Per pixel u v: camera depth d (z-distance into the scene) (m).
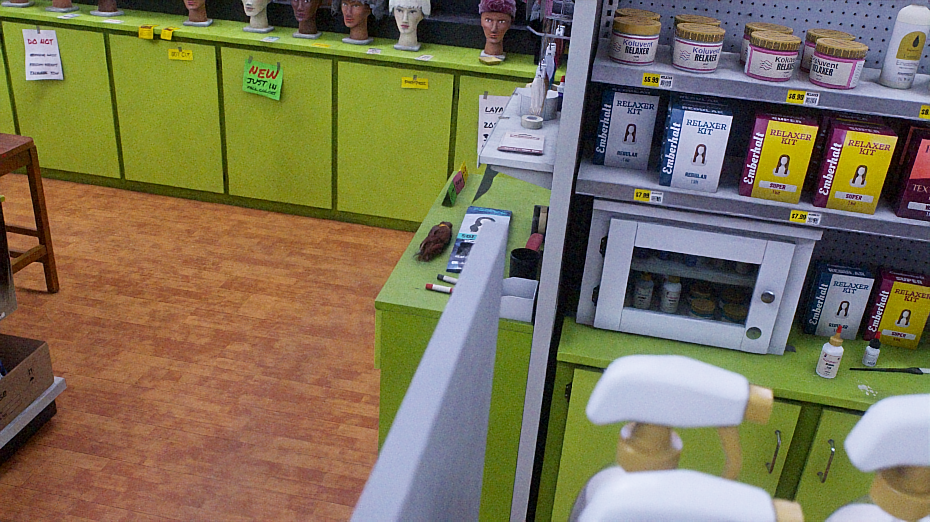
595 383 2.016
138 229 4.229
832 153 1.773
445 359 0.433
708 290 2.178
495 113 4.043
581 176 1.895
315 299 3.729
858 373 1.991
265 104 4.258
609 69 1.785
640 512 0.339
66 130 4.549
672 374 0.418
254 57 4.161
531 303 1.955
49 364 2.771
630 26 1.760
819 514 2.054
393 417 2.160
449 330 0.458
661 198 1.863
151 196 4.603
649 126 1.915
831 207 1.822
